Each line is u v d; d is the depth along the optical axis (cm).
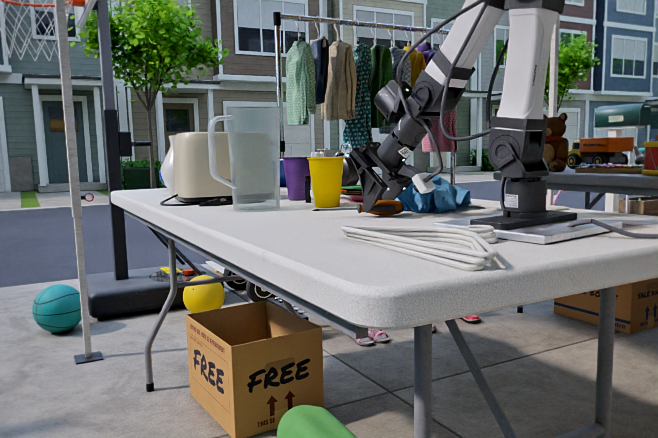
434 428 180.5
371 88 288.9
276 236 92.7
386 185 109.8
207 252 116.7
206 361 191.5
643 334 264.2
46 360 247.9
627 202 469.1
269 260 77.4
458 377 219.9
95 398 208.2
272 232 97.2
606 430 99.4
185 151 152.7
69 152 235.5
